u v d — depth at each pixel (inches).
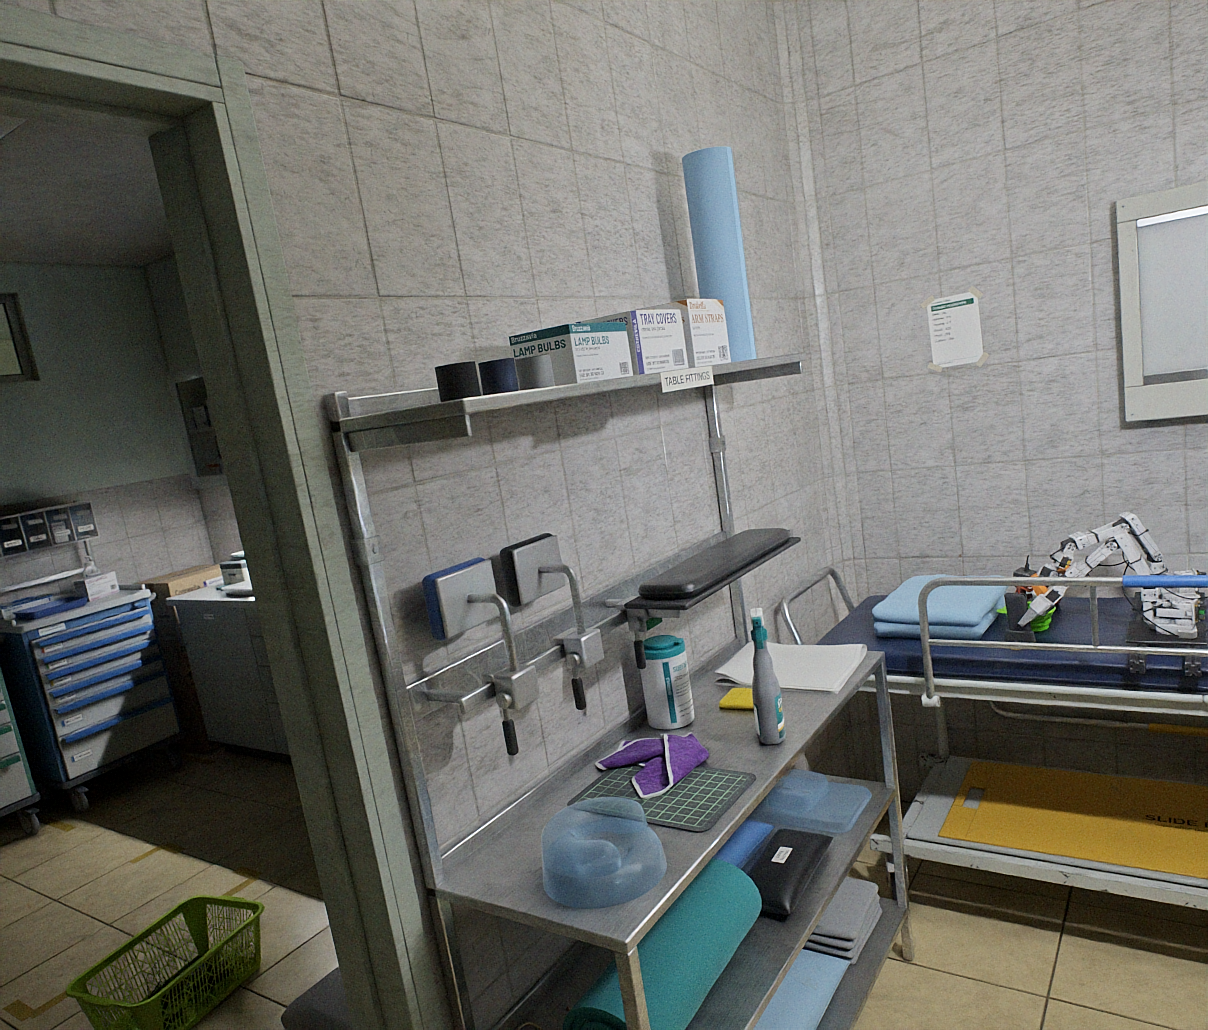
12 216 143.59
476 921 59.67
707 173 76.80
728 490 90.16
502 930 61.83
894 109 102.51
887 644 93.58
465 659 58.47
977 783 103.75
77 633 161.16
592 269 72.90
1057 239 96.42
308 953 108.36
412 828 55.09
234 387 48.26
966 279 102.47
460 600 54.84
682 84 86.57
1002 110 96.51
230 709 174.14
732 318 78.99
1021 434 103.09
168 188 48.16
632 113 78.70
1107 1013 79.89
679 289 85.05
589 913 49.82
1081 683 81.08
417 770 53.99
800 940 66.39
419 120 57.04
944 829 95.13
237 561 175.02
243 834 144.40
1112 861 85.10
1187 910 91.72
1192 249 87.69
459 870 56.70
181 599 171.82
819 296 111.81
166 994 93.80
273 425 47.87
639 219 79.28
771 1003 73.65
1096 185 93.27
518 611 64.04
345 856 53.61
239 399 48.41
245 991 102.78
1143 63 88.65
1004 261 99.84
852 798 86.22
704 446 88.60
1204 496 94.40
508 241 64.09
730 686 82.14
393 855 53.16
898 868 88.74
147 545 194.10
